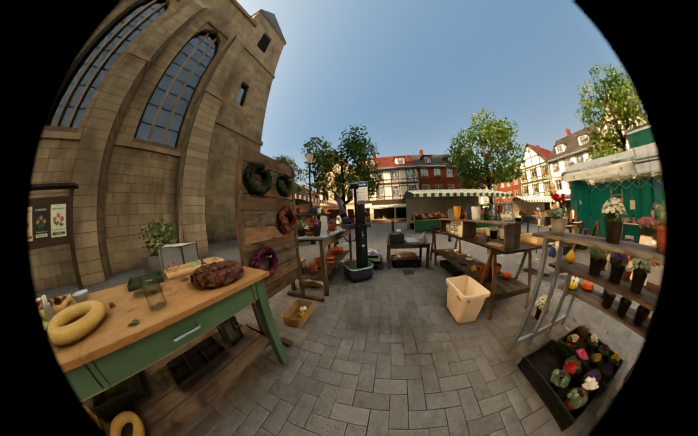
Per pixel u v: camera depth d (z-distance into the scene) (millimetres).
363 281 2120
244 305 526
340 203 2238
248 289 570
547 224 1361
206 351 420
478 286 936
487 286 963
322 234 1946
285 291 1829
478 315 888
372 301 1544
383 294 1676
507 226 691
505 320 664
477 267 1433
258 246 1049
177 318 205
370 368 669
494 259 866
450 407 259
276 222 1291
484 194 5242
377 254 2641
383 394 462
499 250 752
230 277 503
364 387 526
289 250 1477
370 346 875
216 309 381
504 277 967
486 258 2202
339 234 2364
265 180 1110
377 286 1913
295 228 1525
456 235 1604
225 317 410
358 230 2051
